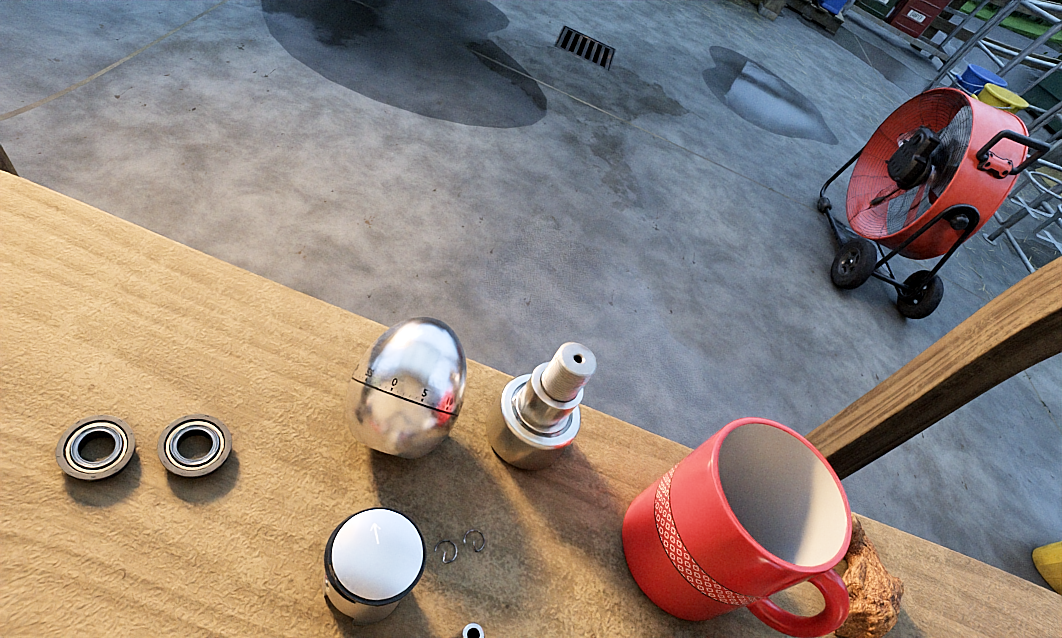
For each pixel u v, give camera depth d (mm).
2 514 242
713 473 268
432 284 1595
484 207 1872
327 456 308
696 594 292
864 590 337
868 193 2576
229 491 281
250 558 266
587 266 1869
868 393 1192
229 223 1486
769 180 2684
